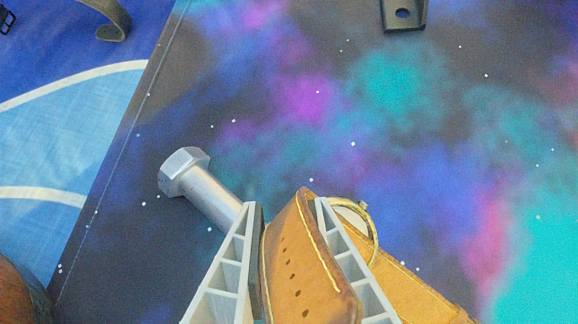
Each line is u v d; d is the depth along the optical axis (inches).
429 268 7.50
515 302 7.13
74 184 8.97
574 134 8.32
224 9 10.57
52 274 8.17
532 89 8.84
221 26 10.34
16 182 9.12
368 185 8.26
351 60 9.56
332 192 8.27
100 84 10.05
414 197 8.08
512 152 8.28
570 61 9.05
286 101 9.25
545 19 9.58
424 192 8.10
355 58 9.57
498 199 7.91
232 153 8.83
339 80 9.36
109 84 10.02
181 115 9.34
